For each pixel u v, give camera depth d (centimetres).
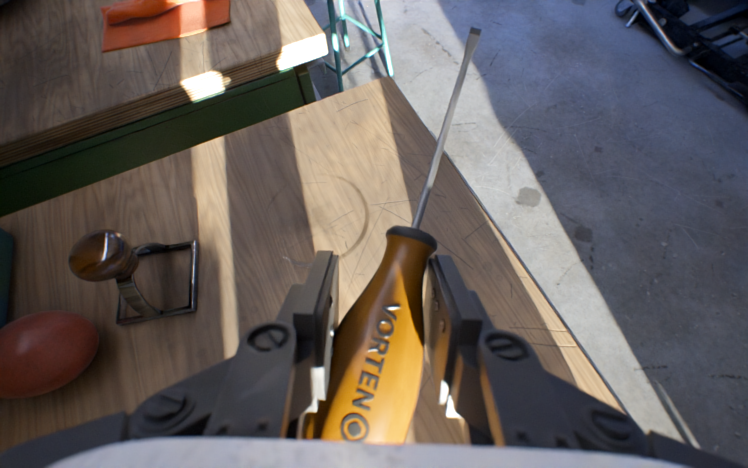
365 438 9.2
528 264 117.9
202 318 28.3
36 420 25.5
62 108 36.6
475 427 7.9
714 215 122.8
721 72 146.4
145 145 42.4
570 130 141.8
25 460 5.5
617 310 110.1
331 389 9.8
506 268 29.1
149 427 5.8
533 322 27.1
